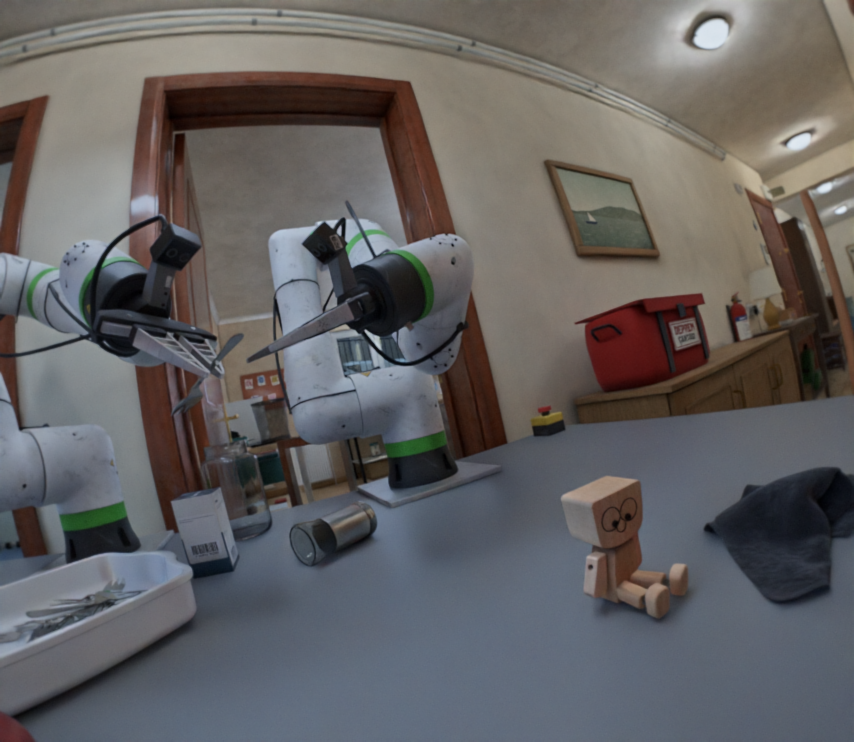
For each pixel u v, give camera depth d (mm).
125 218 847
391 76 1286
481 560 376
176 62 951
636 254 1635
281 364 5300
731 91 1944
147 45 911
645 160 1951
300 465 2217
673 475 446
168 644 265
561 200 1490
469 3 1306
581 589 267
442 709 172
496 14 1384
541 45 1611
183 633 288
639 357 1084
